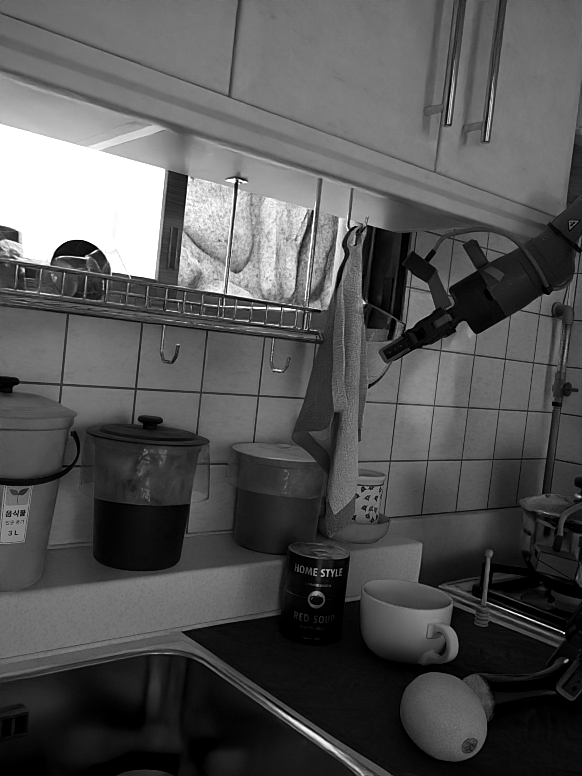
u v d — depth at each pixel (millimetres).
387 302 1357
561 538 818
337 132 787
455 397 1482
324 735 718
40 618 821
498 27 872
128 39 627
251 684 810
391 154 842
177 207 1057
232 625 972
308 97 752
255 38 706
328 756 689
